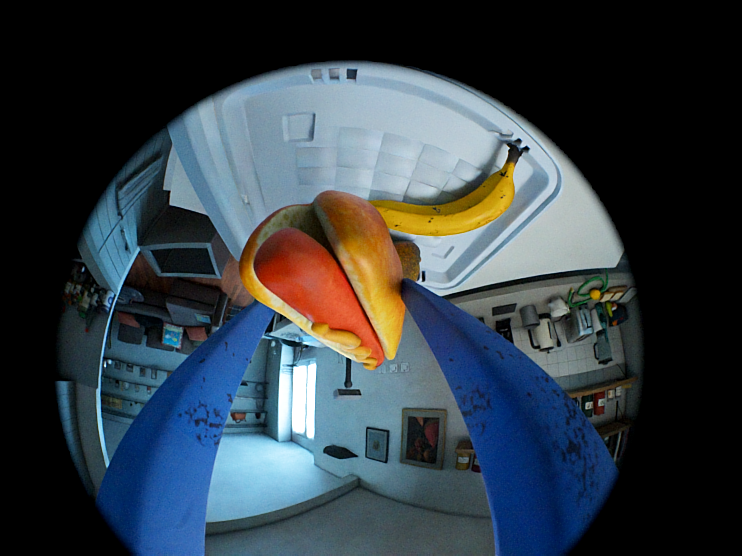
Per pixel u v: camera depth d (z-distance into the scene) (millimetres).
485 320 861
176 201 166
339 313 51
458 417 1133
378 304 53
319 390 2328
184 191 153
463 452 872
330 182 108
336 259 75
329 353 2299
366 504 1263
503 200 68
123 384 1301
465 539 562
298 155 75
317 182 106
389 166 86
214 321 1874
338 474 1854
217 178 63
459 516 845
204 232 625
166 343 1940
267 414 3510
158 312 1557
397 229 135
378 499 1341
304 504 1114
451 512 920
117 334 1220
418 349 1471
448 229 119
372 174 99
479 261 170
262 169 82
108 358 959
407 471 1312
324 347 2394
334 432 2014
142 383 1676
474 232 143
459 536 616
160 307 1587
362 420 1763
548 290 409
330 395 2161
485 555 330
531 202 56
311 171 93
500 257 385
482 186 73
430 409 1306
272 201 123
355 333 71
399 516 1035
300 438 3008
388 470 1440
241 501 1028
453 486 999
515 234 106
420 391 1397
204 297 1753
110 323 1044
